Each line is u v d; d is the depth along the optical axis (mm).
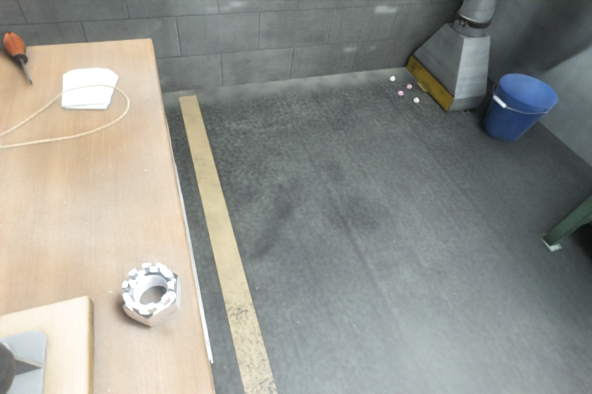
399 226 1512
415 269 1385
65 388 274
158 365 309
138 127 499
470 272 1400
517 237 1533
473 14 1842
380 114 2003
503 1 2177
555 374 1180
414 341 1206
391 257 1410
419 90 2196
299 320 1215
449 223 1547
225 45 1859
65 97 515
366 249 1423
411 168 1746
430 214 1570
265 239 1408
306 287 1295
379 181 1669
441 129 1967
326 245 1417
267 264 1339
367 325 1226
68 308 312
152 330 327
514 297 1348
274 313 1222
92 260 366
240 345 1144
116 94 541
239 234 1412
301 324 1207
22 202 402
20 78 544
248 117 1879
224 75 1986
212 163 1642
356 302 1276
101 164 449
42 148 457
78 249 372
